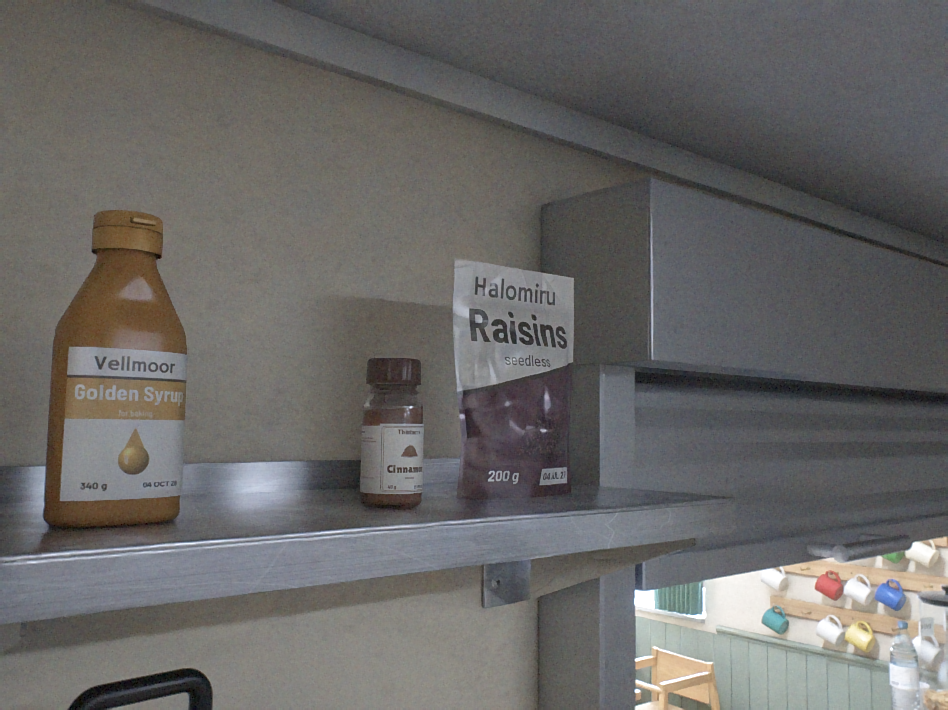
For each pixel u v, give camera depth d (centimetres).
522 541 56.3
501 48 82.1
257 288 72.5
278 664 71.6
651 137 106.8
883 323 114.8
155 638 65.2
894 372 116.0
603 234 88.0
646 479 92.5
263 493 69.8
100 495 45.8
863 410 129.6
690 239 87.5
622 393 89.1
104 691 47.8
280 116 75.0
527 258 93.6
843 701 370.2
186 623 66.9
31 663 59.7
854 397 128.7
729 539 101.8
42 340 61.4
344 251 78.4
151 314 48.7
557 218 93.2
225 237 70.9
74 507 45.4
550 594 90.0
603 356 86.8
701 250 88.6
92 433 45.9
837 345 106.2
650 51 82.3
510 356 70.3
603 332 87.0
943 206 137.7
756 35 78.7
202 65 70.6
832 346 105.3
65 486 45.4
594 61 84.8
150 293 48.9
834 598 367.9
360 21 77.0
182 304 68.2
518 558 56.0
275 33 73.4
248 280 72.0
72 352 46.0
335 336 77.2
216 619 68.4
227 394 70.2
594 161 101.8
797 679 386.5
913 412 141.0
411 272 83.2
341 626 75.7
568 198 92.1
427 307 84.2
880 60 83.6
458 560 52.7
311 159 76.7
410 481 59.2
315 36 75.9
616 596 86.5
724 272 91.1
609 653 85.3
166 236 67.7
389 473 58.7
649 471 92.9
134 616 64.3
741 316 92.7
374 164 81.1
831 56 82.9
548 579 84.0
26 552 37.4
